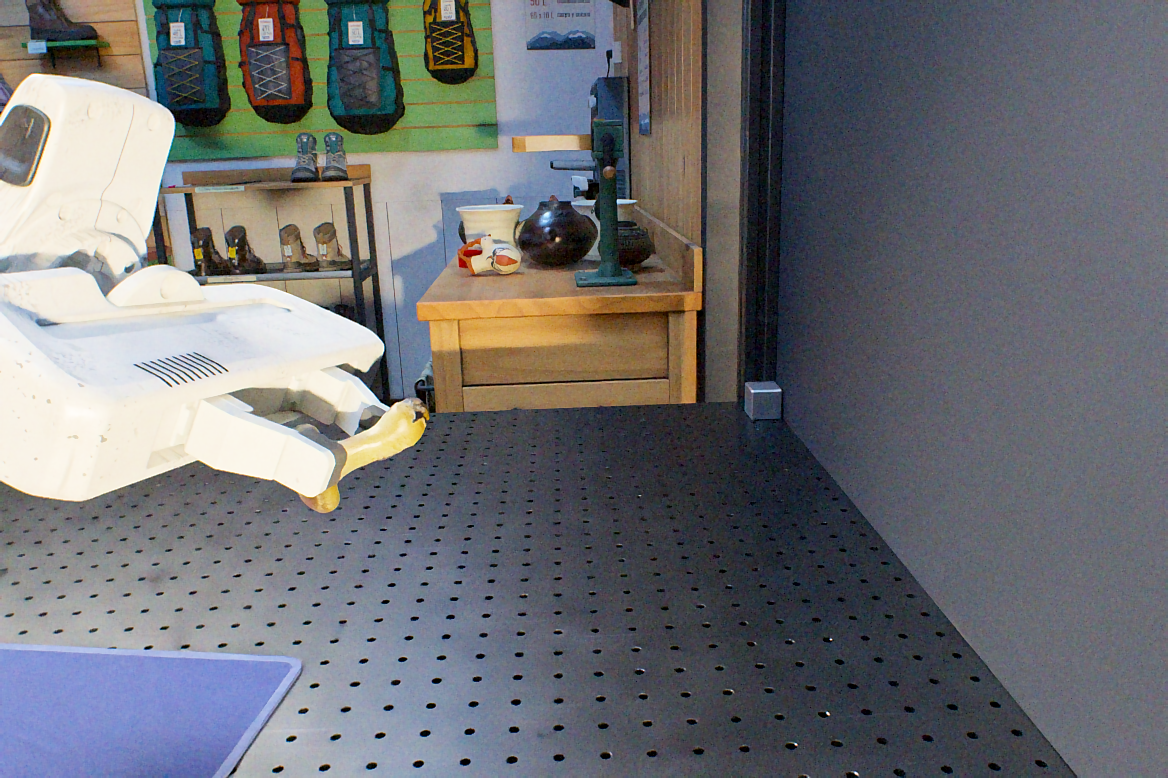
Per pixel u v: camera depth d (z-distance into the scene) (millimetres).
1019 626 492
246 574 683
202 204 3928
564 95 3870
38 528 778
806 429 922
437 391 1872
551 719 499
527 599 633
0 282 279
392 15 3730
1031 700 481
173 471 911
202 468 918
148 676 546
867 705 502
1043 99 447
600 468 884
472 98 3838
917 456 631
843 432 799
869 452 732
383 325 4116
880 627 581
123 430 265
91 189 345
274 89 3610
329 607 630
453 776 456
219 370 310
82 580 681
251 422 301
